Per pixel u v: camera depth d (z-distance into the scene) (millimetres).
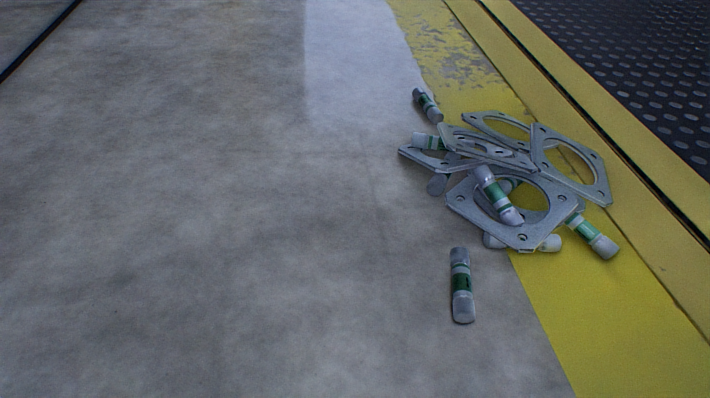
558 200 309
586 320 266
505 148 368
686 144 410
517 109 449
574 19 645
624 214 336
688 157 395
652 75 518
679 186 361
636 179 370
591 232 303
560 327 261
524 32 594
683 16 680
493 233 293
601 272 295
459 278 270
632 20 655
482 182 318
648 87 494
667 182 365
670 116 448
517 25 611
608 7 694
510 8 662
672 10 699
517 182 337
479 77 497
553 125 426
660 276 292
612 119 436
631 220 332
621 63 538
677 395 235
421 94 438
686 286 287
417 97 440
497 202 311
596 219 334
